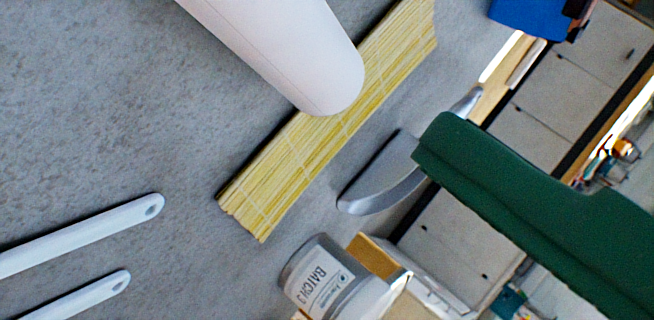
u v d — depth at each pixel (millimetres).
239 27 278
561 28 649
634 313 80
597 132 2866
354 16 455
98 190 352
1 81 258
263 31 286
